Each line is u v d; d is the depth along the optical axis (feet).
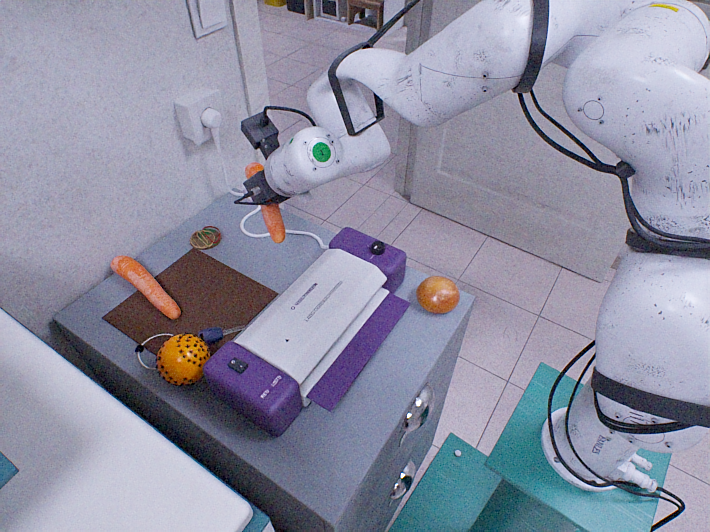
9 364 1.418
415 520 4.108
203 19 2.801
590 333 5.594
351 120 2.016
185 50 2.832
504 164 5.936
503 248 6.614
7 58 2.079
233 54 3.160
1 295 2.481
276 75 10.489
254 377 2.147
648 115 1.100
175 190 3.207
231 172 3.611
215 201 3.514
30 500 1.150
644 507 2.111
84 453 1.232
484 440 4.661
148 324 2.695
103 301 2.824
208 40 2.944
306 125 8.956
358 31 12.433
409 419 2.441
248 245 3.181
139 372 2.486
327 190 7.521
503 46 1.326
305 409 2.348
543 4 1.311
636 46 1.107
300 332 2.325
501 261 6.432
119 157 2.745
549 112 5.220
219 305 2.799
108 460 1.220
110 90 2.537
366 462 2.167
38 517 1.124
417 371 2.508
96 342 2.616
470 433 4.710
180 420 2.444
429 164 6.627
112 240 2.936
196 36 2.835
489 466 2.241
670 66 1.065
